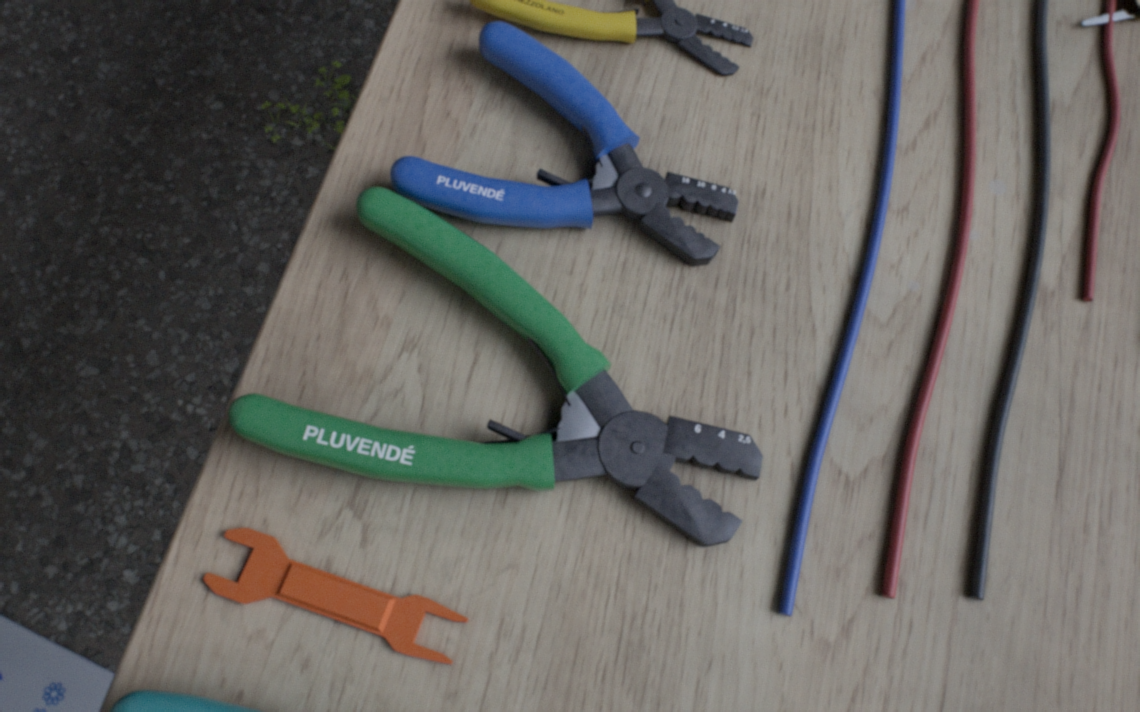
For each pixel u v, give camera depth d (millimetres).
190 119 1484
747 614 453
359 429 456
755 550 464
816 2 586
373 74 558
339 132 1460
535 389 490
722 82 562
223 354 1345
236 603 448
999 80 568
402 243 496
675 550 463
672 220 515
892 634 451
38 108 1484
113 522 1257
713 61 563
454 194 504
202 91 1503
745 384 494
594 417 474
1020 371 501
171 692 411
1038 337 508
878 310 512
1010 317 512
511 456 456
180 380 1330
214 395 1323
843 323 508
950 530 470
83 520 1257
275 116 1490
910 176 542
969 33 573
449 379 491
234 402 456
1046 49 570
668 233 512
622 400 477
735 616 452
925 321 510
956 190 540
